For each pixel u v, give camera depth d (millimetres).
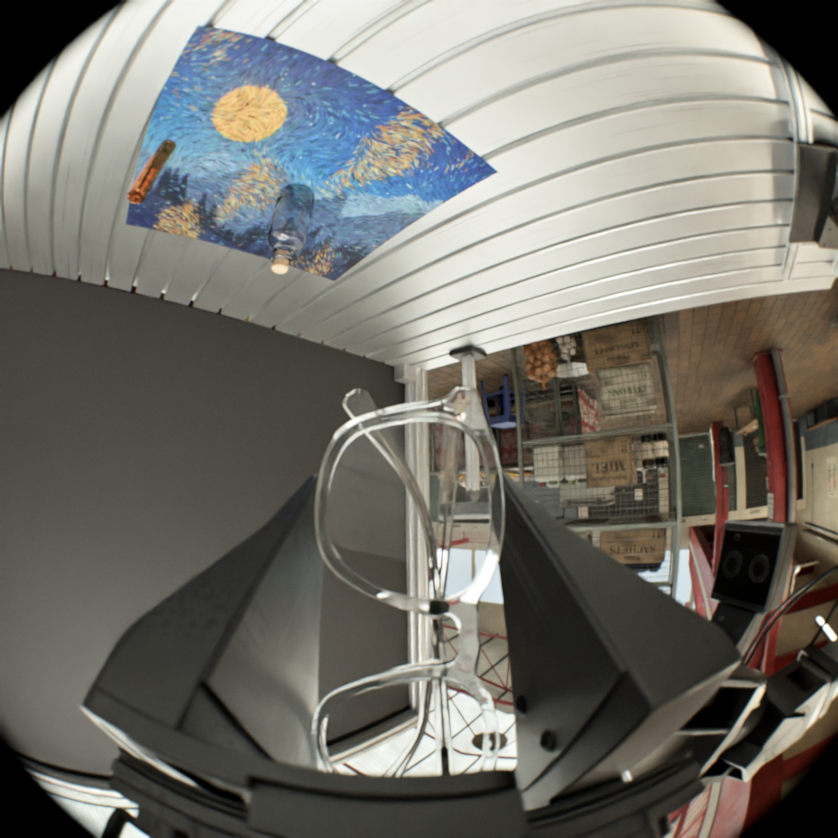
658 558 1667
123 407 410
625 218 321
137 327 430
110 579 349
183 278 421
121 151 164
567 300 536
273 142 228
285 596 66
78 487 336
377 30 129
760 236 254
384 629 741
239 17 77
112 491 382
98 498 361
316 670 78
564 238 381
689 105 130
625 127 191
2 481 219
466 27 120
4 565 190
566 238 380
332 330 657
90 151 137
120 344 406
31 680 143
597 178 269
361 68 162
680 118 152
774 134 89
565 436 2047
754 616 89
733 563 113
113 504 380
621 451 1888
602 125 198
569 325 628
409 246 416
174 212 284
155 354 456
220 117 180
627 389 1823
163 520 441
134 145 166
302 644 71
